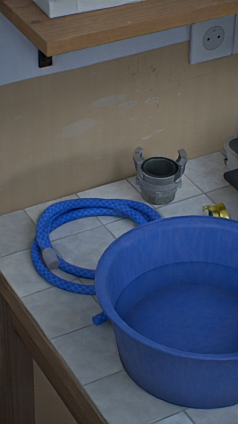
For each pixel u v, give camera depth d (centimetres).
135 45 164.5
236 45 174.4
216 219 148.2
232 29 172.0
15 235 164.5
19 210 170.1
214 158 184.8
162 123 176.8
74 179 173.5
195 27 167.7
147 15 135.7
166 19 136.2
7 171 165.2
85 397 137.7
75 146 169.6
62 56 158.4
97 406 135.2
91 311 150.3
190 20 138.4
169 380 131.6
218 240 148.3
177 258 149.5
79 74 162.0
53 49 129.6
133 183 177.5
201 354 125.8
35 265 156.7
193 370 128.5
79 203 167.1
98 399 136.1
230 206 172.9
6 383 181.1
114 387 138.0
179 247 148.8
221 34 171.3
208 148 185.9
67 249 162.0
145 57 166.9
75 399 141.5
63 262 156.9
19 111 160.0
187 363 127.7
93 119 168.5
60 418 206.6
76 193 174.8
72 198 173.4
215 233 147.9
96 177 175.8
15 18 135.7
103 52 162.0
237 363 127.9
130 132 174.2
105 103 167.9
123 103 169.9
